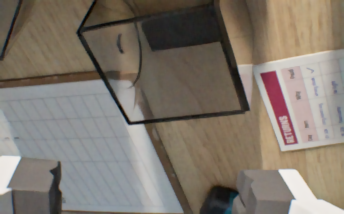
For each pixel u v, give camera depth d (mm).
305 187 101
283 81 336
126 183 466
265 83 340
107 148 426
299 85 337
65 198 512
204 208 451
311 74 327
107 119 395
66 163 457
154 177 449
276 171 108
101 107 384
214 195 438
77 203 516
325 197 441
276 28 305
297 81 334
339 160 396
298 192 99
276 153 401
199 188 459
